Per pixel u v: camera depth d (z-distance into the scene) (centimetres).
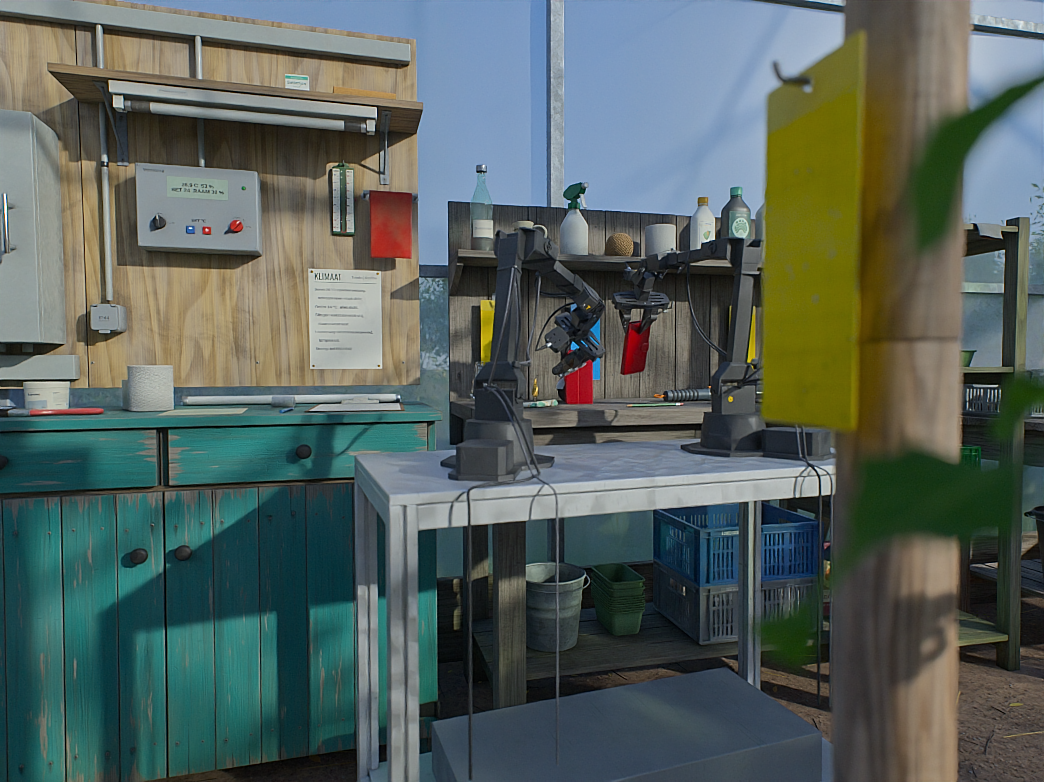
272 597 152.4
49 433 140.2
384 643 159.0
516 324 122.8
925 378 45.7
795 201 48.3
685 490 112.6
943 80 45.0
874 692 47.7
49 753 142.4
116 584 144.3
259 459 150.6
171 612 147.2
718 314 232.8
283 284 198.3
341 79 200.3
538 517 103.6
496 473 107.0
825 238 45.3
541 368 217.3
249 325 196.3
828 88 44.9
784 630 19.3
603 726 137.2
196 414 151.0
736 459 131.1
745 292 139.3
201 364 193.5
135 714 146.2
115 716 145.2
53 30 181.6
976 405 244.9
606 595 197.0
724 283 232.9
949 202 17.6
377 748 140.3
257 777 163.0
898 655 46.8
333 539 155.3
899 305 45.9
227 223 186.1
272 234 197.0
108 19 182.1
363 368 204.9
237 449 149.4
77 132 183.7
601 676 214.3
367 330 204.8
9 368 178.3
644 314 183.8
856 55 42.5
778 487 119.2
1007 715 191.9
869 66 46.8
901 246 45.8
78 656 143.0
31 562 140.2
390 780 97.7
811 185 46.6
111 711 144.9
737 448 138.0
